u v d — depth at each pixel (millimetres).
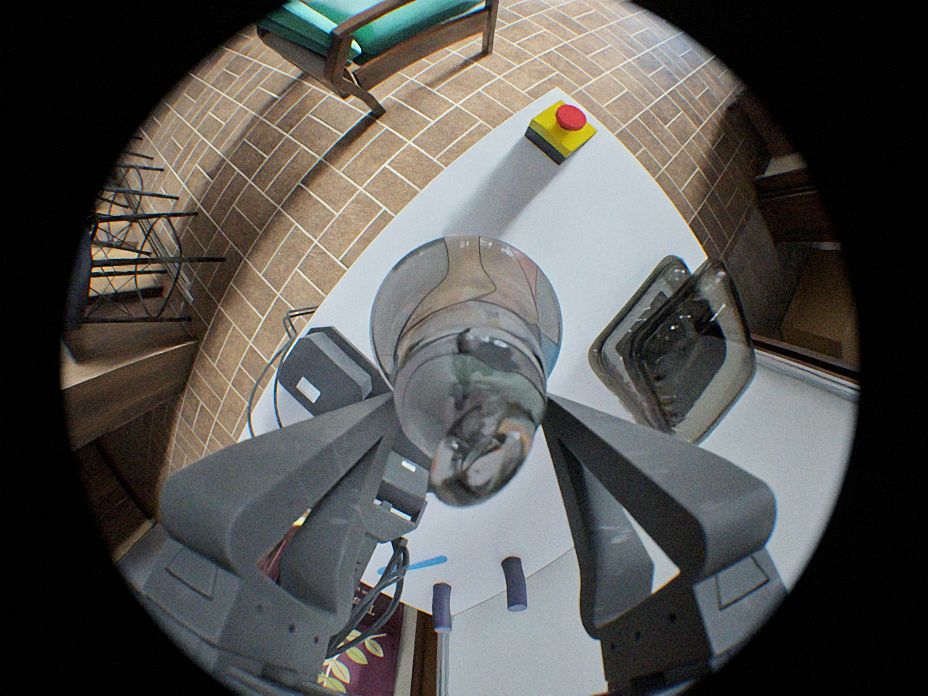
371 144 937
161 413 1202
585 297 395
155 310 940
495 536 492
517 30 754
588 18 687
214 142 846
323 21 320
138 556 999
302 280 1065
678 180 959
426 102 892
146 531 1267
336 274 1065
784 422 269
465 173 352
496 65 834
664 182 967
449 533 488
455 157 964
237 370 1146
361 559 251
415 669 665
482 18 537
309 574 53
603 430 61
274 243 1021
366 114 896
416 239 374
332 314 395
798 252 994
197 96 717
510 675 322
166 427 1225
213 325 1091
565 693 228
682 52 688
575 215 367
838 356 659
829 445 165
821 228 570
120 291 695
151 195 705
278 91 809
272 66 746
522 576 456
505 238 375
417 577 522
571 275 387
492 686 315
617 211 364
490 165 349
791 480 206
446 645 478
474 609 546
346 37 389
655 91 820
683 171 943
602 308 398
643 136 910
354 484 73
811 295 913
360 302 392
